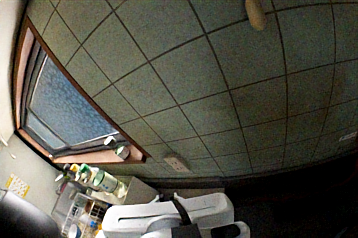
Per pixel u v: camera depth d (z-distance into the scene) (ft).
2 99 1.011
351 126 0.668
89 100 1.010
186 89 0.801
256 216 1.243
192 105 0.879
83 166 1.310
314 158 1.046
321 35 0.396
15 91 1.173
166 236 0.344
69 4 0.477
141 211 0.611
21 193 2.494
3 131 1.702
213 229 0.386
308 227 0.837
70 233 1.886
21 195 2.466
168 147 1.287
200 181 1.632
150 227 0.488
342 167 1.022
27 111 2.196
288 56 0.533
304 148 0.970
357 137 0.704
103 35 0.621
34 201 2.835
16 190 2.356
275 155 1.105
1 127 1.471
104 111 1.084
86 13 0.527
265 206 1.267
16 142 2.824
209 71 0.694
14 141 2.756
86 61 0.754
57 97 1.461
